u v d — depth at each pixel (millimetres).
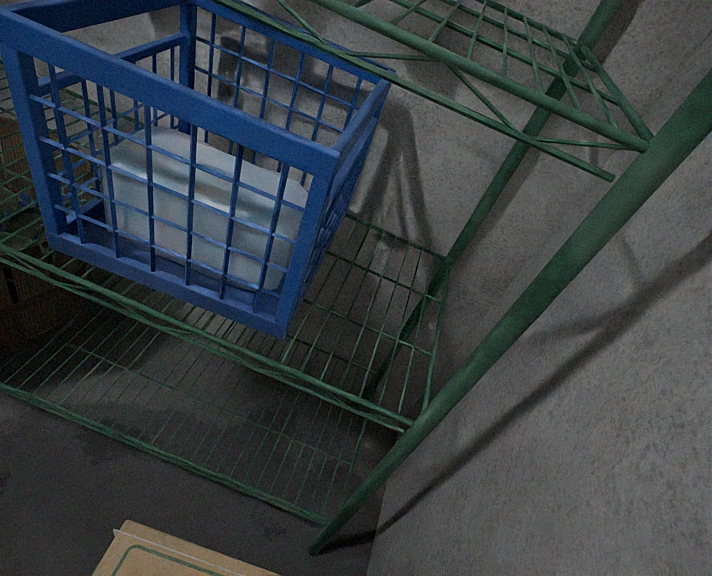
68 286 557
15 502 859
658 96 607
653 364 399
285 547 958
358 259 930
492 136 698
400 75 674
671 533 313
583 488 419
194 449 1038
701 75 521
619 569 342
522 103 656
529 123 643
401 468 1055
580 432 459
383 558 902
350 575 962
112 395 1063
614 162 646
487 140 704
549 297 364
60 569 812
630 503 358
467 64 277
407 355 1088
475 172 743
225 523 952
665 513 324
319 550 933
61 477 912
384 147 755
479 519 587
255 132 385
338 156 386
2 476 881
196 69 682
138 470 969
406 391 1183
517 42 608
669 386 370
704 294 376
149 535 451
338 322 1074
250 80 740
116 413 1037
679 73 573
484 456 652
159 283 551
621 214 304
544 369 588
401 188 797
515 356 695
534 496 489
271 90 742
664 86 598
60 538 843
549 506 457
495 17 596
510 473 560
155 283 553
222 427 1097
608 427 421
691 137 263
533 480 504
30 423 963
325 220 540
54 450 942
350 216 832
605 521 376
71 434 975
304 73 709
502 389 690
